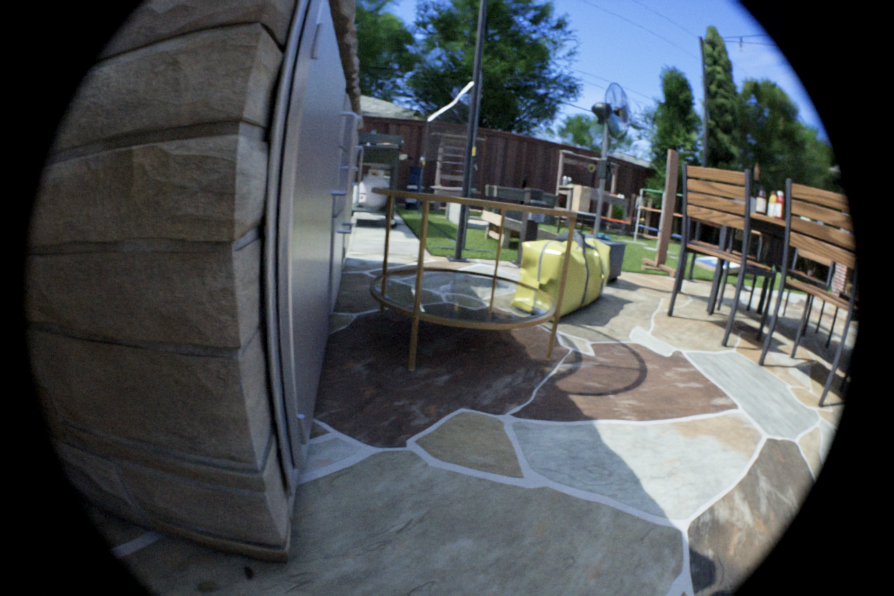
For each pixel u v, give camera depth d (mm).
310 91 418
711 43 7046
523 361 1288
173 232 291
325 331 960
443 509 627
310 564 457
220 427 363
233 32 246
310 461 705
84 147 241
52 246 258
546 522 598
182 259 306
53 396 300
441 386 1080
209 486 386
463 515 615
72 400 308
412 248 3139
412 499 646
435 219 5513
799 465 603
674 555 466
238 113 277
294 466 529
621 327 1728
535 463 774
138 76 232
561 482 712
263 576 406
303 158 452
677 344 1555
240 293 335
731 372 1259
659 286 2829
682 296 2580
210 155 283
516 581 465
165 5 209
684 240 1867
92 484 351
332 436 804
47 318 275
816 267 11435
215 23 239
